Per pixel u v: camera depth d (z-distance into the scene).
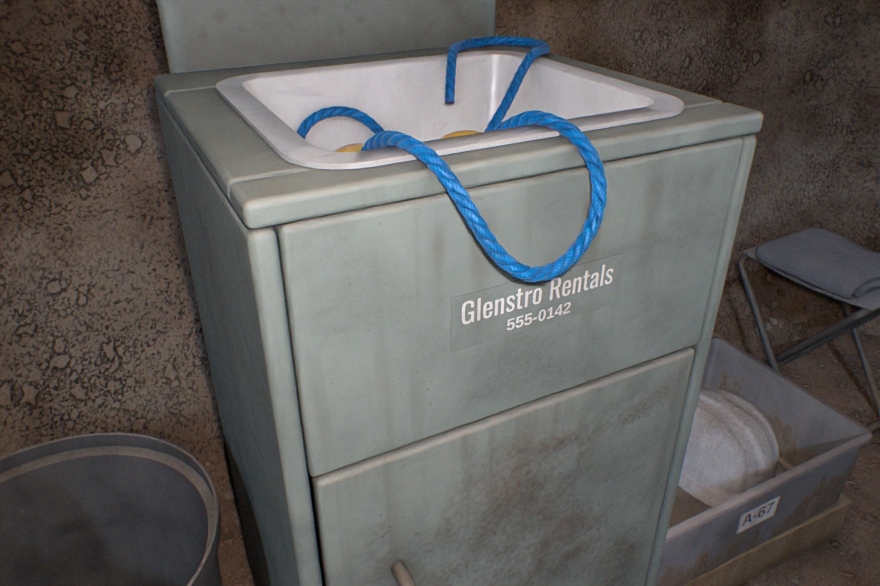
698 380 0.736
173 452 0.882
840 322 1.326
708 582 1.155
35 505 0.894
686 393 0.746
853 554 1.277
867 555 1.275
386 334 0.512
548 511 0.713
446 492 0.623
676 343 0.687
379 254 0.478
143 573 0.999
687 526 1.007
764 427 1.266
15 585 0.907
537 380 0.614
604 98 0.677
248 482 0.819
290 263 0.449
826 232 1.531
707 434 1.261
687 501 1.268
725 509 1.037
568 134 0.515
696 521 1.015
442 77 0.796
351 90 0.752
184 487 0.879
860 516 1.357
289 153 0.487
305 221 0.444
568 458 0.688
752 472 1.239
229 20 0.755
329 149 0.764
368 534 0.599
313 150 0.493
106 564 0.980
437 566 0.666
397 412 0.552
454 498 0.632
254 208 0.421
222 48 0.764
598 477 0.728
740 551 1.158
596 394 0.663
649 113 0.579
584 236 0.502
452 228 0.497
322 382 0.503
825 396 1.689
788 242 1.442
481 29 0.900
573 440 0.679
